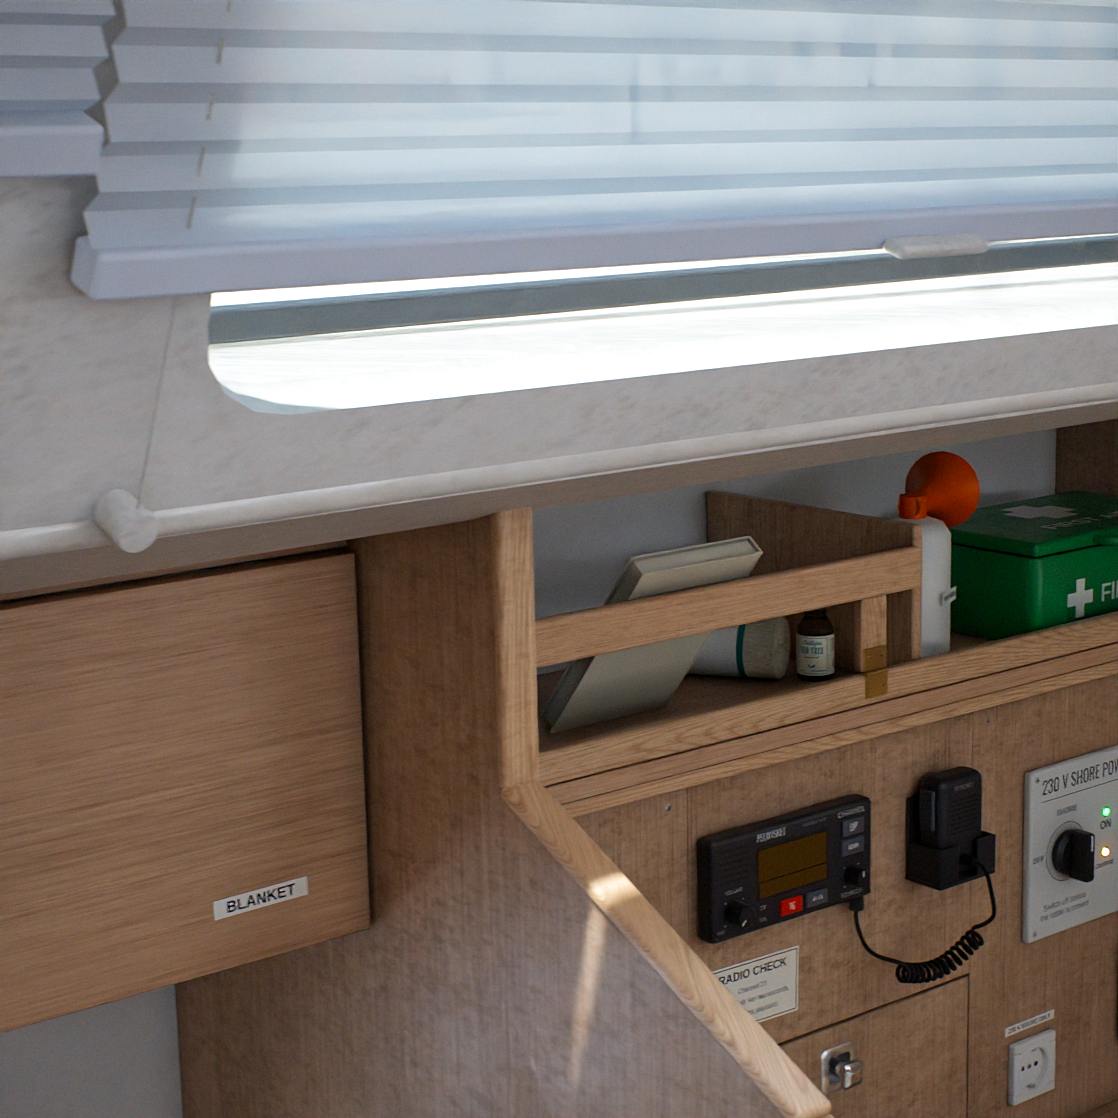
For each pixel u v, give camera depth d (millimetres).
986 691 1956
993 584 2067
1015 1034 2097
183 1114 1689
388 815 1399
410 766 1372
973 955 2043
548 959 1285
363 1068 1467
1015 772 2044
